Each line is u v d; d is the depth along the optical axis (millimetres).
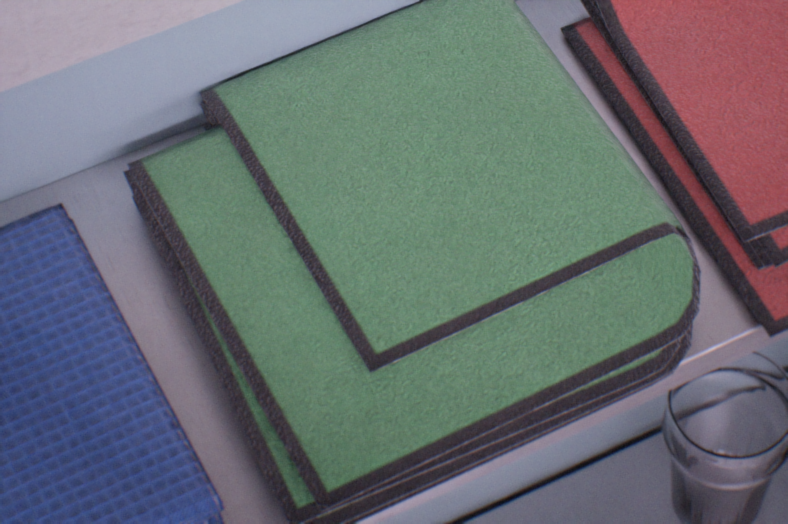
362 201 1052
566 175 1060
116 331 1024
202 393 1029
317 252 1033
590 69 1146
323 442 968
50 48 1044
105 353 1016
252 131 1081
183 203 1056
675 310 1011
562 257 1028
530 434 992
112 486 970
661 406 1621
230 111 1091
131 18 1056
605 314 1010
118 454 981
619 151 1070
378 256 1031
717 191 1075
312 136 1078
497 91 1095
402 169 1064
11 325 1027
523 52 1112
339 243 1036
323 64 1110
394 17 1134
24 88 1055
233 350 1001
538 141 1074
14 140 1078
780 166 1084
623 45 1138
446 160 1067
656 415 1628
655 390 1042
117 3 1044
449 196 1053
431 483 978
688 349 1021
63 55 1052
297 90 1098
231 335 1006
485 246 1033
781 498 1582
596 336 1002
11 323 1028
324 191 1056
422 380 989
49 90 1065
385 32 1125
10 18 1017
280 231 1044
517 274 1022
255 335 1006
